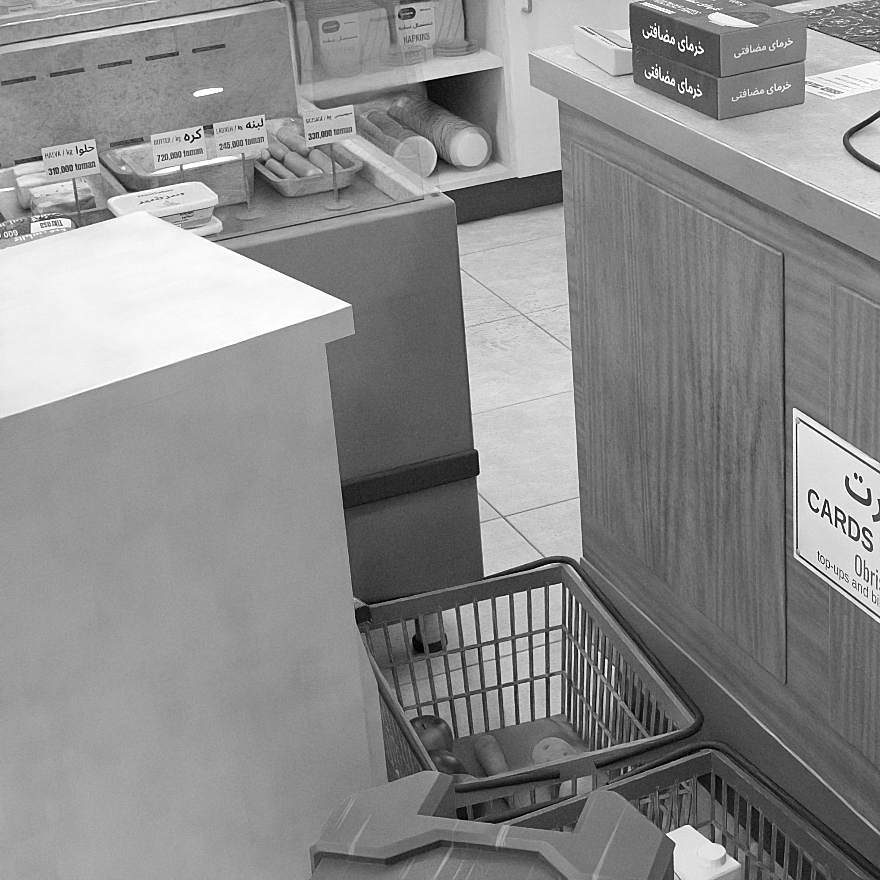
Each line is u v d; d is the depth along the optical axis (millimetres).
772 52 2089
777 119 2083
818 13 2472
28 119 2896
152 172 2815
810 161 1947
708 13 2140
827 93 2152
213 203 2553
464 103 4785
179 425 1761
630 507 2499
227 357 1768
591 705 2773
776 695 2256
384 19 4569
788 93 2114
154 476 1761
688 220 2179
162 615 1811
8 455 1672
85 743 1804
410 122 4792
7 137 2894
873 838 2112
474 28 4622
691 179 2164
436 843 555
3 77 2861
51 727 1778
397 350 2653
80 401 1696
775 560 2170
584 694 2800
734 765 2232
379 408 2675
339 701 1965
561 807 2189
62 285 1938
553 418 3645
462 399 2718
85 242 2050
